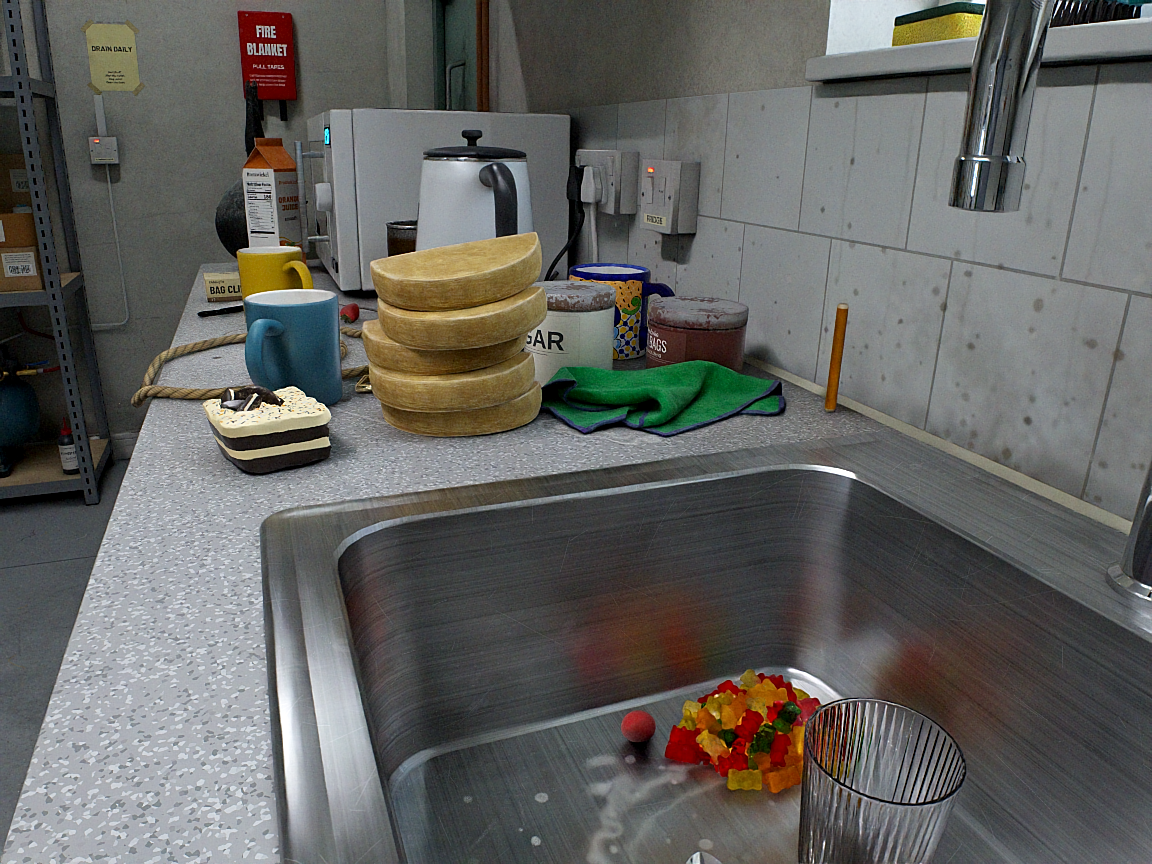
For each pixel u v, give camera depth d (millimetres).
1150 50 444
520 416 666
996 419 599
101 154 2624
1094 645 416
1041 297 551
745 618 623
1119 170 487
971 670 493
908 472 590
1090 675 418
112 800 278
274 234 1334
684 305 813
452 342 601
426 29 2569
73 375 2455
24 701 1662
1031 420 570
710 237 953
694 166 952
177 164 2753
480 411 642
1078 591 429
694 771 534
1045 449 561
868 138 692
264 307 661
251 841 264
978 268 599
